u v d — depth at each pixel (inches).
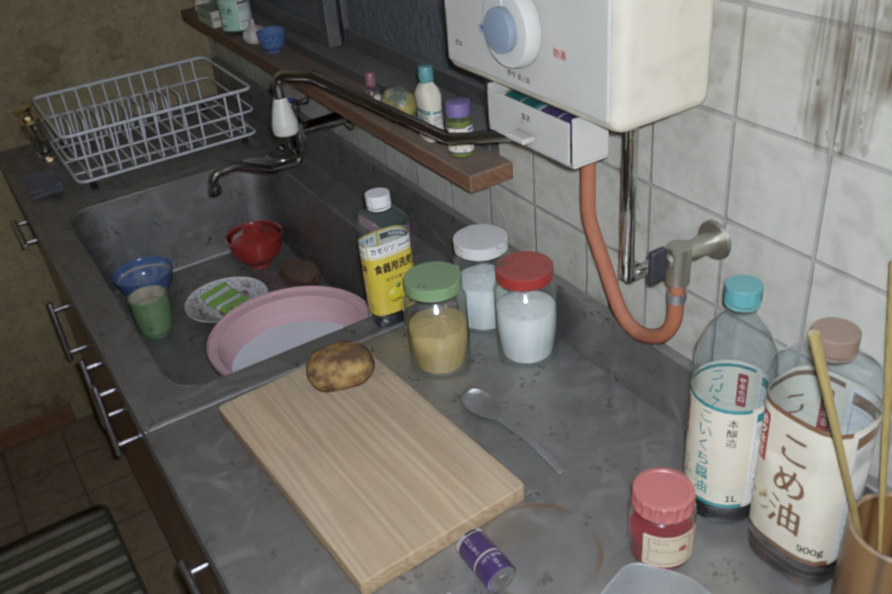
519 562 35.61
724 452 34.22
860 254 30.49
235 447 42.87
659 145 37.17
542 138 35.09
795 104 30.60
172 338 64.83
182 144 75.51
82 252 61.46
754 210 33.92
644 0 29.14
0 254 84.85
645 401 43.31
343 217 62.94
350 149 63.95
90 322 53.54
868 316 31.13
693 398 34.34
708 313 38.27
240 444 43.02
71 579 77.13
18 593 76.29
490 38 33.84
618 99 30.66
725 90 33.05
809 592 33.32
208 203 72.64
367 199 47.03
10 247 85.08
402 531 36.34
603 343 44.65
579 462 40.12
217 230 73.92
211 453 42.64
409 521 36.78
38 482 88.41
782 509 32.41
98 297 56.10
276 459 40.63
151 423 44.93
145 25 83.29
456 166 47.44
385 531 36.42
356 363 43.27
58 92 77.15
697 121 34.83
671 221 38.21
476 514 36.85
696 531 36.22
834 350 28.80
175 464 42.18
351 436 41.56
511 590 34.49
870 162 28.89
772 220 33.33
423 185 57.60
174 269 73.12
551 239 46.83
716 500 35.65
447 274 44.55
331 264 67.61
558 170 44.06
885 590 29.15
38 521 83.82
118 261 70.38
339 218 63.46
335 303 60.75
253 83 78.24
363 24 62.58
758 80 31.59
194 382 60.06
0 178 82.00
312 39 66.78
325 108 67.28
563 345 47.73
